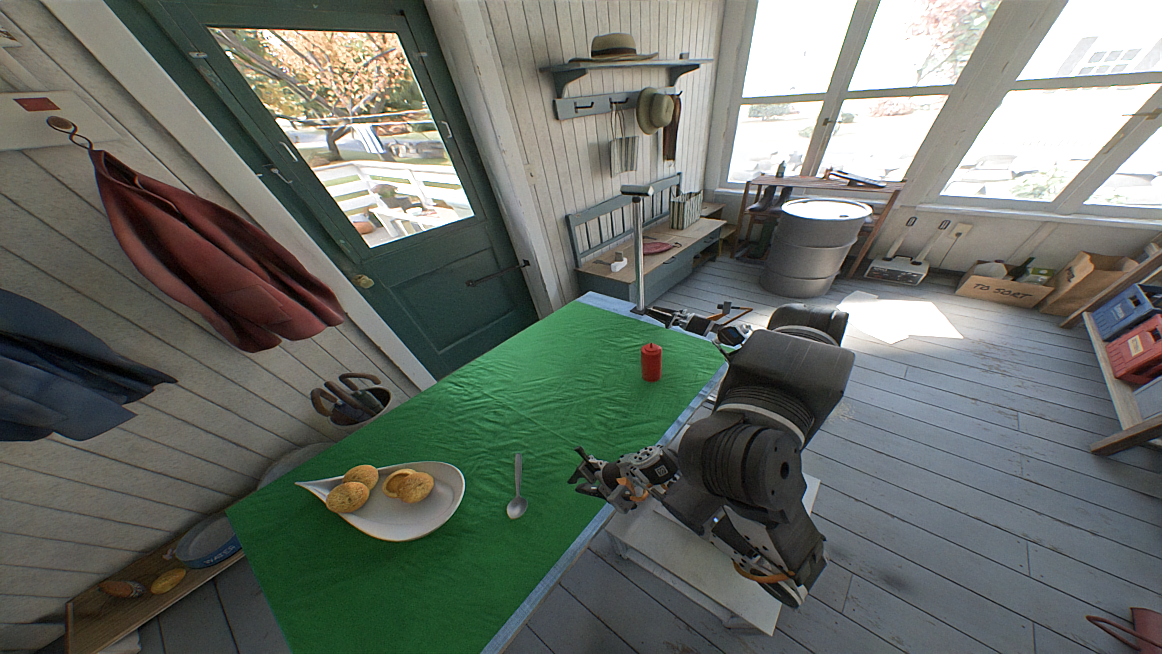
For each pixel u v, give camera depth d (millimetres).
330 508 719
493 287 2022
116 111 784
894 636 975
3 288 776
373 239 1412
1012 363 1790
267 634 1090
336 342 1363
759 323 2249
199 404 1129
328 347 1349
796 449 366
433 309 1788
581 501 748
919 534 1179
